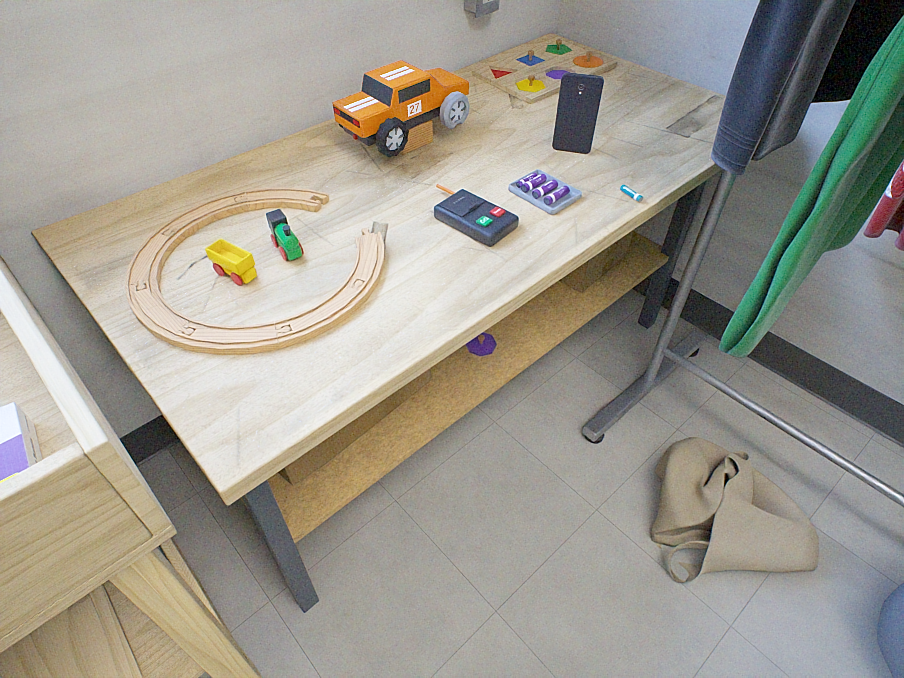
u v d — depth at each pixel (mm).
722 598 1142
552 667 1060
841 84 901
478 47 1361
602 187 1000
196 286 832
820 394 1461
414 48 1241
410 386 1138
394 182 1014
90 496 500
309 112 1154
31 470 463
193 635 785
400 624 1109
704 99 1216
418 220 938
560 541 1217
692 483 1209
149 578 659
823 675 1056
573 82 990
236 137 1081
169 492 1297
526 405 1453
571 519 1250
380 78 996
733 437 1389
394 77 998
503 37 1398
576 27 1467
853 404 1412
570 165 1049
